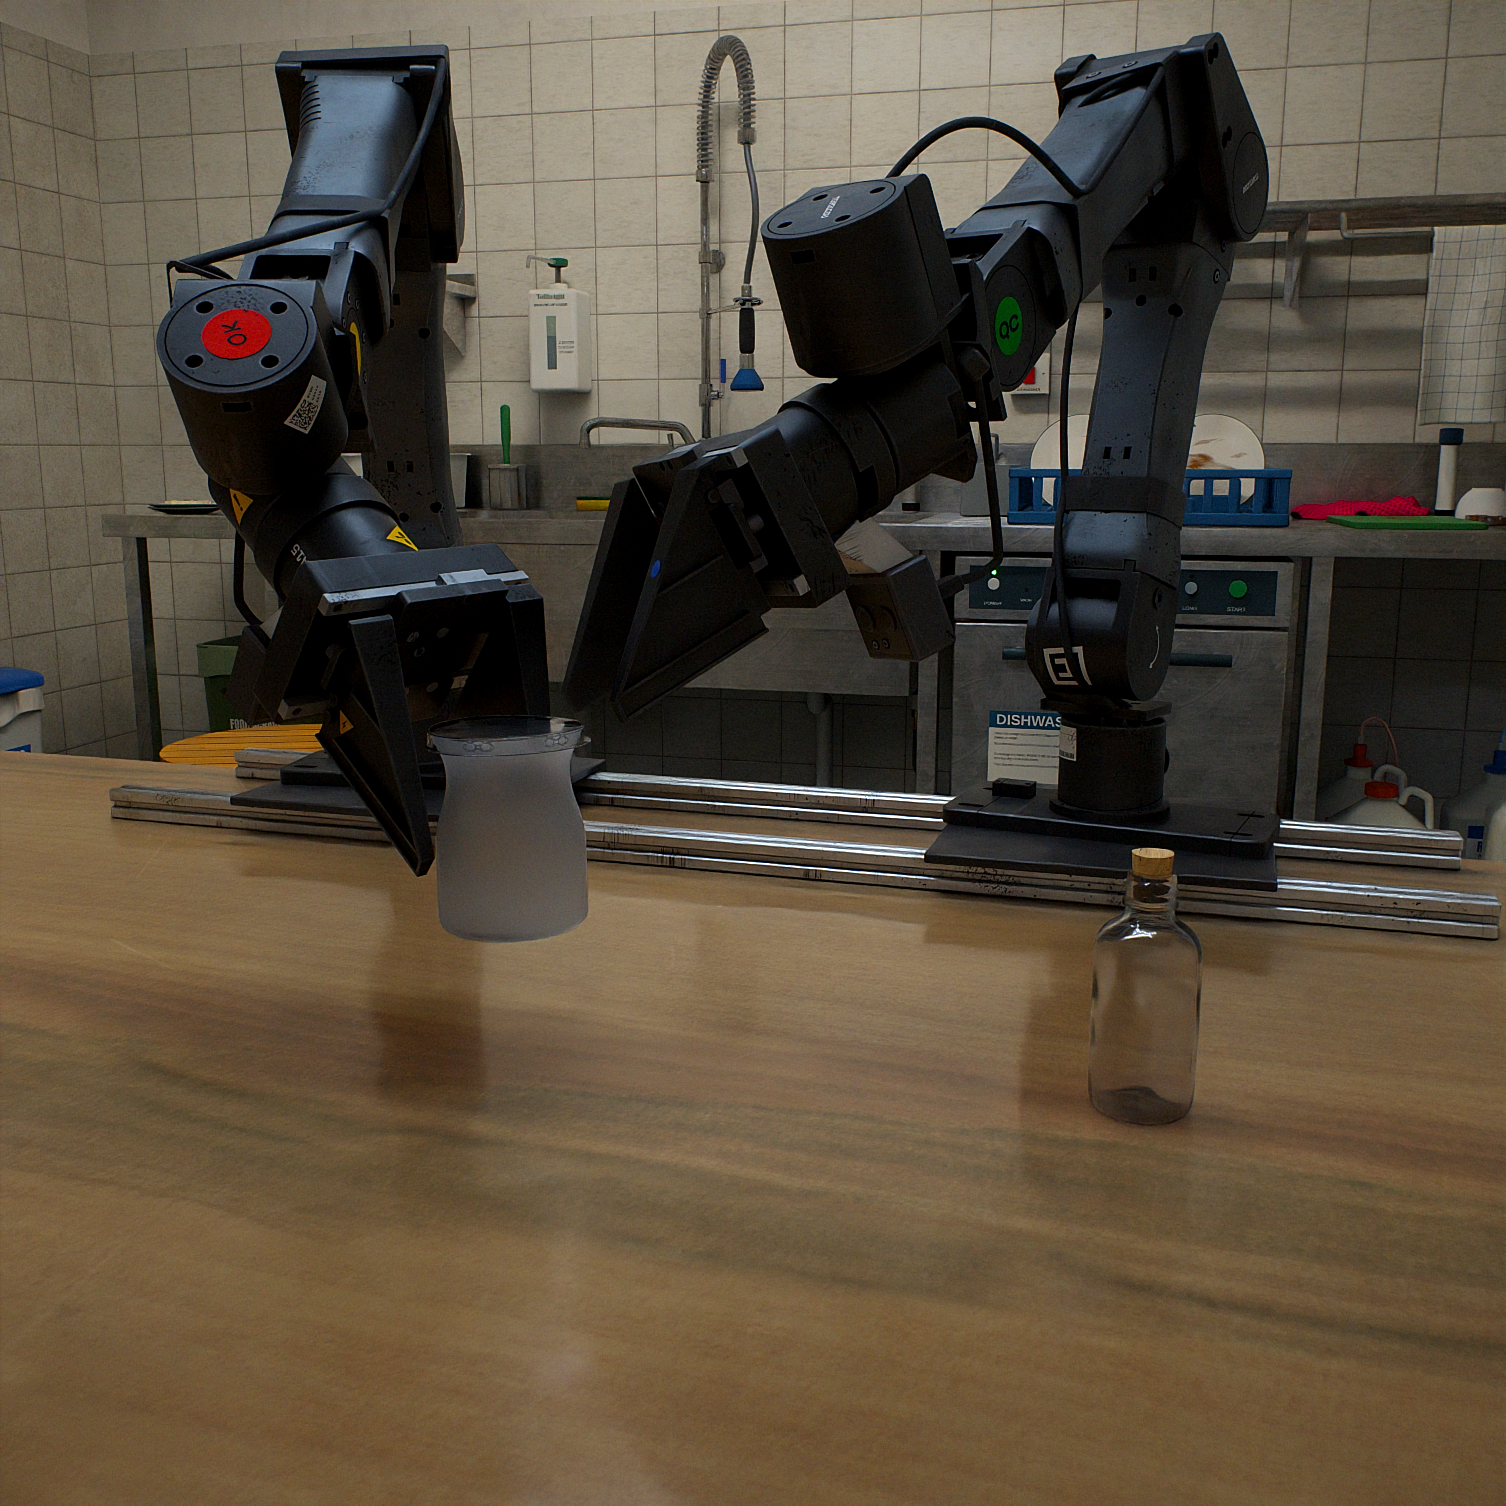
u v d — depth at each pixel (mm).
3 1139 549
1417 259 3056
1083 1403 397
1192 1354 418
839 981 712
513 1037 644
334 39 3554
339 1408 395
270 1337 426
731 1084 596
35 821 1021
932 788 2891
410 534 949
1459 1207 499
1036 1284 453
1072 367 3267
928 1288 451
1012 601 2768
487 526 2992
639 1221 490
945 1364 413
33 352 3585
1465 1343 423
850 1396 399
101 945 764
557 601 3001
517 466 3522
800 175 3338
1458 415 2786
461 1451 378
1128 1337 426
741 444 577
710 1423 388
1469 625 3161
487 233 3548
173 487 3893
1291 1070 610
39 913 817
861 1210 497
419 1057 623
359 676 595
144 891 858
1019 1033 649
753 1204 501
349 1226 487
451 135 845
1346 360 3125
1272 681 2678
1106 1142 546
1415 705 3218
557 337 3443
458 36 3477
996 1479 367
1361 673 3234
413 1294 448
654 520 644
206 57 3646
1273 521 2683
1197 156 813
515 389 3604
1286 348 3150
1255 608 2661
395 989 702
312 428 595
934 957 746
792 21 3281
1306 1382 405
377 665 573
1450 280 2742
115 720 3940
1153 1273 459
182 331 575
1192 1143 545
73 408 3727
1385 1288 451
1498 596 3136
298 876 888
